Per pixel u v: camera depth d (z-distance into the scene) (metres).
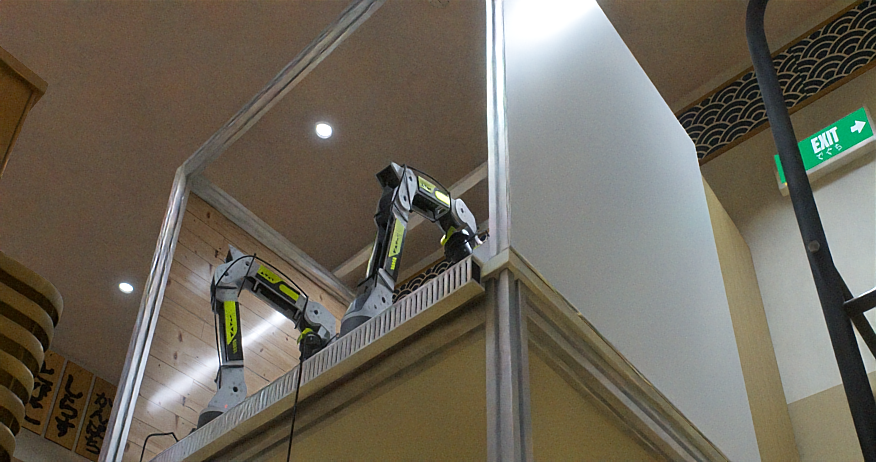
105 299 4.696
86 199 4.111
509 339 1.143
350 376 1.395
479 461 1.651
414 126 3.734
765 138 3.194
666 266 1.781
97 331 4.922
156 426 2.124
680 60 3.458
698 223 2.121
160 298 2.224
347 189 4.032
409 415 1.525
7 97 1.488
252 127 3.755
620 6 3.274
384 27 3.358
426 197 1.881
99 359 5.137
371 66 3.498
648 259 1.700
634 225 1.703
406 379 1.341
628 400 1.403
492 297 1.207
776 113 1.168
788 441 2.492
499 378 1.140
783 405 2.597
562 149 1.518
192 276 2.389
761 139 3.205
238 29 3.378
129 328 4.895
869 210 2.767
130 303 4.719
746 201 3.126
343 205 4.114
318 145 3.827
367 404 1.499
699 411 1.629
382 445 1.609
